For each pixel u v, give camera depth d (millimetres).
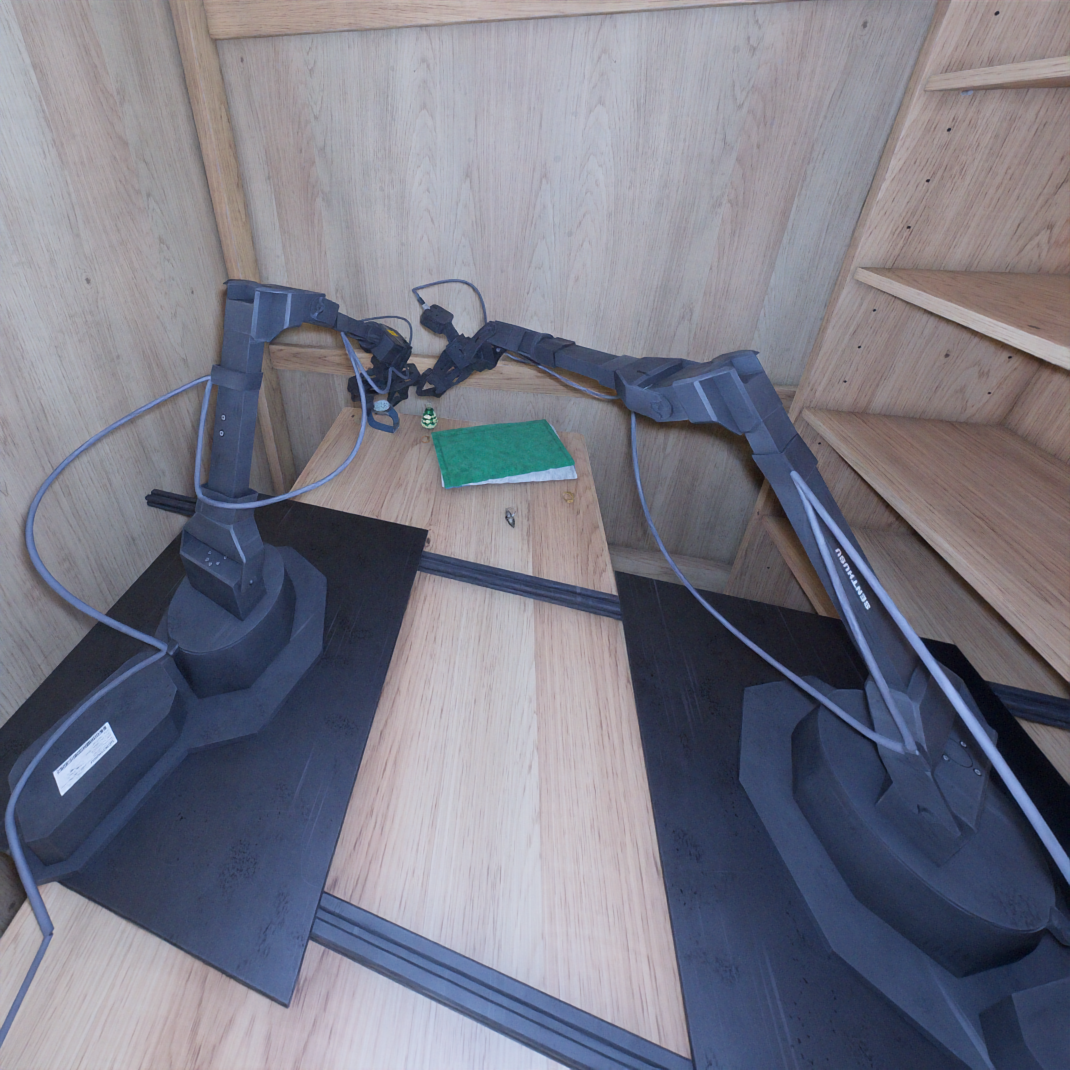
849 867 318
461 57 730
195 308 829
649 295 819
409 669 484
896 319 608
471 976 296
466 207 825
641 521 1028
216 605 454
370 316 961
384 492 726
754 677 451
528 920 328
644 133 718
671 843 347
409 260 890
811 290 759
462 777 402
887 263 584
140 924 315
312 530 629
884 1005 281
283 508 667
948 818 271
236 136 863
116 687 409
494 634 517
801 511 335
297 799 373
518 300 876
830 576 304
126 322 681
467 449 790
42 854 329
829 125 665
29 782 349
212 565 438
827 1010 280
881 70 628
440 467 748
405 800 388
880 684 284
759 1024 276
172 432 788
